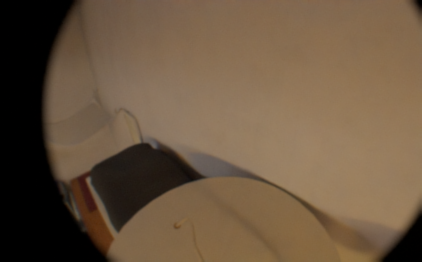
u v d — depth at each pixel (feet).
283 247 0.885
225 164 1.661
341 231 1.071
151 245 0.873
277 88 1.032
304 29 0.826
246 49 1.076
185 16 1.324
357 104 0.788
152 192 1.689
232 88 1.265
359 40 0.698
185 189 1.253
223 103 1.383
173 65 1.658
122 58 2.533
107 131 5.426
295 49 0.888
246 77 1.150
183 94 1.716
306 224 1.003
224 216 1.064
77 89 4.462
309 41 0.831
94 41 3.478
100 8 2.624
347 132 0.859
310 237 0.928
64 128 4.368
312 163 1.051
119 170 1.890
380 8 0.607
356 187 0.916
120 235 0.900
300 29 0.838
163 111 2.150
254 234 0.958
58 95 4.069
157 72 1.916
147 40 1.836
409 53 0.596
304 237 0.930
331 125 0.901
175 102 1.874
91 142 5.086
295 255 0.842
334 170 0.972
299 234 0.949
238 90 1.234
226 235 0.952
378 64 0.682
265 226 1.002
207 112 1.561
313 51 0.836
